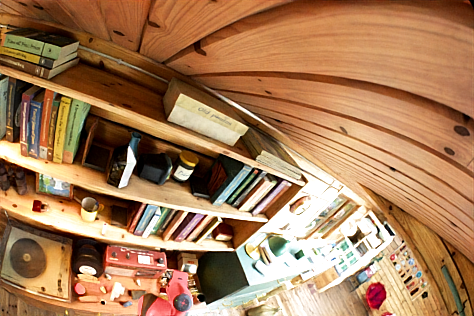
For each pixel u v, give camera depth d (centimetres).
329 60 12.1
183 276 68.4
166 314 50.7
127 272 86.3
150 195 55.9
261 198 78.3
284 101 32.2
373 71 9.5
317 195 135.4
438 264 34.9
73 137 39.6
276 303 215.6
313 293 263.6
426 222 43.0
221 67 29.9
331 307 255.0
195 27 17.7
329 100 19.9
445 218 20.6
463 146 5.7
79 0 14.3
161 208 67.1
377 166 32.6
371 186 68.0
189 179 74.0
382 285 278.4
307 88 20.5
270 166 61.5
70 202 60.0
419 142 12.6
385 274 298.9
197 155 76.4
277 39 13.5
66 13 19.8
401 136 14.8
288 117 43.1
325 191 134.4
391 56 6.8
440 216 22.9
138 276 93.1
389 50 6.5
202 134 49.0
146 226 68.3
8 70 17.7
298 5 8.7
